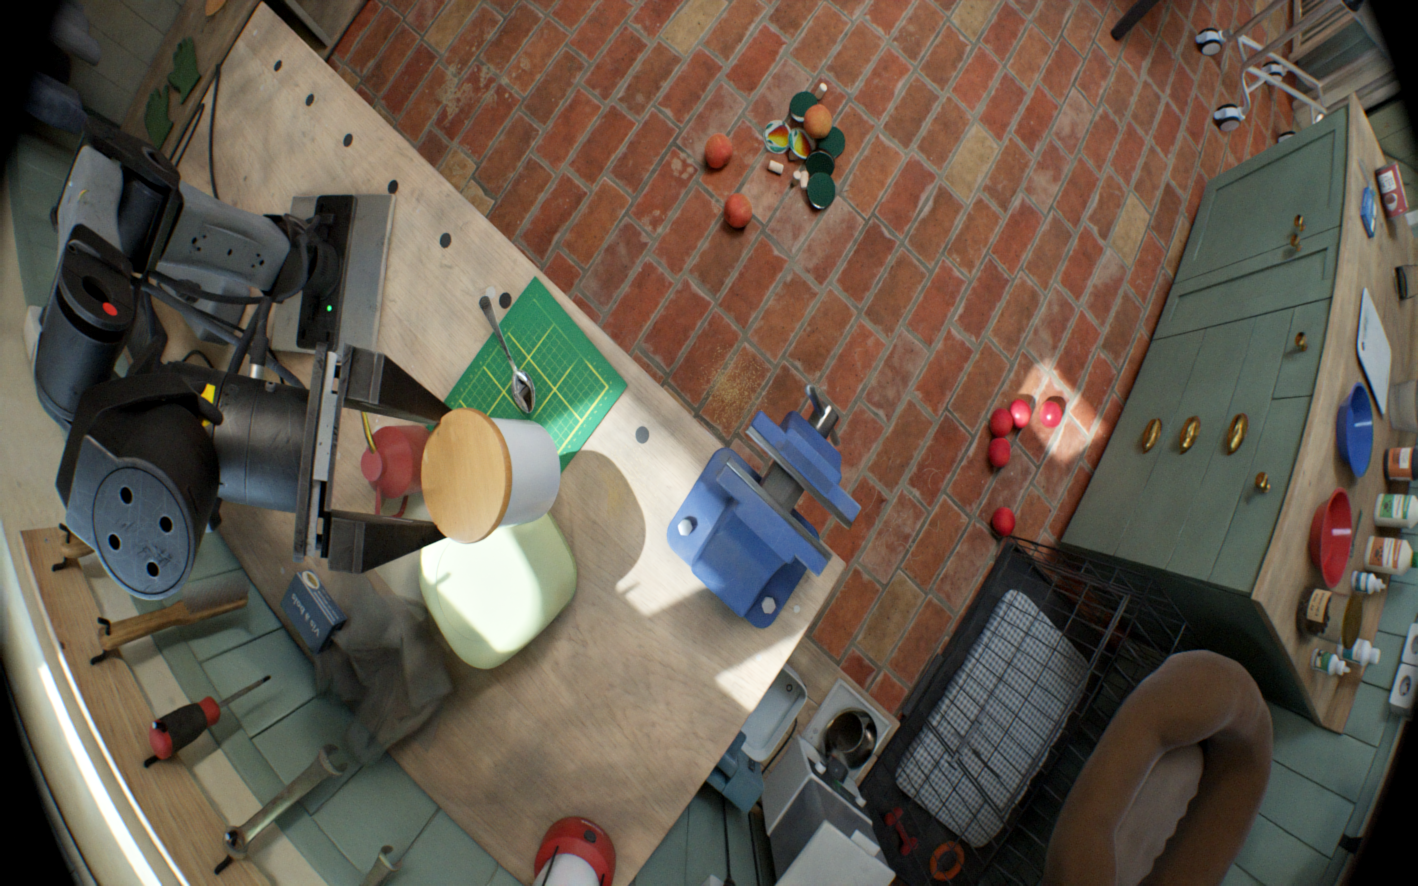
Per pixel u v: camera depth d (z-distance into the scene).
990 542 1.603
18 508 0.341
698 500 0.705
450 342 0.721
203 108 0.724
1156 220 1.641
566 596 0.674
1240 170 1.358
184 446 0.197
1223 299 1.255
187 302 0.643
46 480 0.416
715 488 0.705
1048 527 1.606
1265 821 0.782
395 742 0.704
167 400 0.221
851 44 1.641
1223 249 1.335
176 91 1.151
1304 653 0.743
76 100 0.714
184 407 0.226
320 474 0.271
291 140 0.727
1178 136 1.655
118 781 0.310
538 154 1.620
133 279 0.342
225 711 0.515
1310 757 0.740
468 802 0.703
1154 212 1.644
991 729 1.529
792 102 1.603
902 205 1.627
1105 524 1.349
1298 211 1.016
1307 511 0.751
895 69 1.641
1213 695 0.770
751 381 1.608
